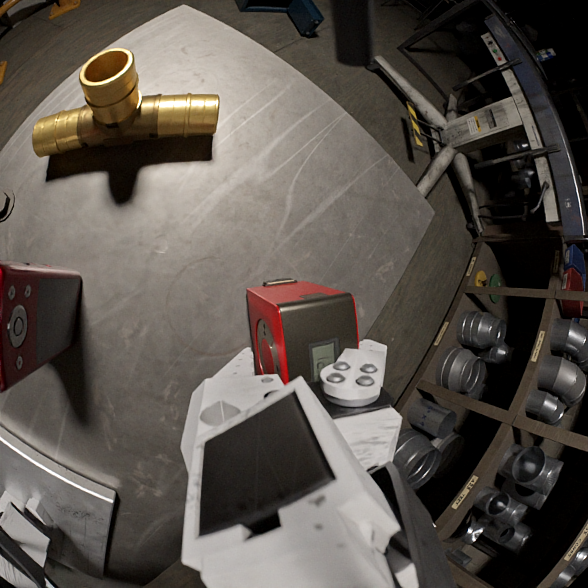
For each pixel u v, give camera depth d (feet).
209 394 0.284
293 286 0.580
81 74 0.241
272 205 0.635
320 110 0.665
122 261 0.528
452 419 3.762
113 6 2.185
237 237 0.612
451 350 4.337
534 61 2.095
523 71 1.871
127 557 0.509
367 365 0.312
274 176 0.632
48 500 0.390
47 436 0.454
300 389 0.185
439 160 3.883
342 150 0.692
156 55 0.493
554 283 2.827
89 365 0.507
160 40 0.487
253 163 0.613
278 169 0.635
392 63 4.280
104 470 0.511
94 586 0.423
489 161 3.112
